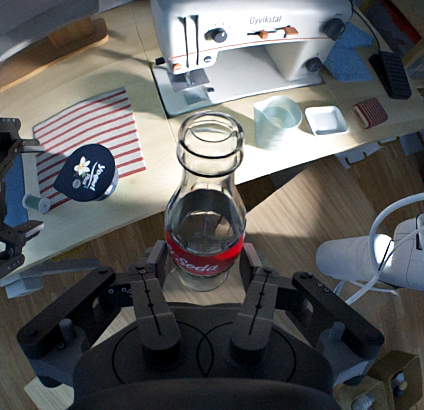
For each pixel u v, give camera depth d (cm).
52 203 38.3
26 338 5.6
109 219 39.7
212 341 7.2
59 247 38.0
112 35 43.0
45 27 30.6
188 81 42.8
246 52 46.3
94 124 40.7
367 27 53.5
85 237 38.8
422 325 126.5
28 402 92.6
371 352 7.0
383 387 102.2
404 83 48.3
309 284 10.9
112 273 10.3
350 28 49.8
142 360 6.0
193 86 43.8
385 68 46.9
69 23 32.6
